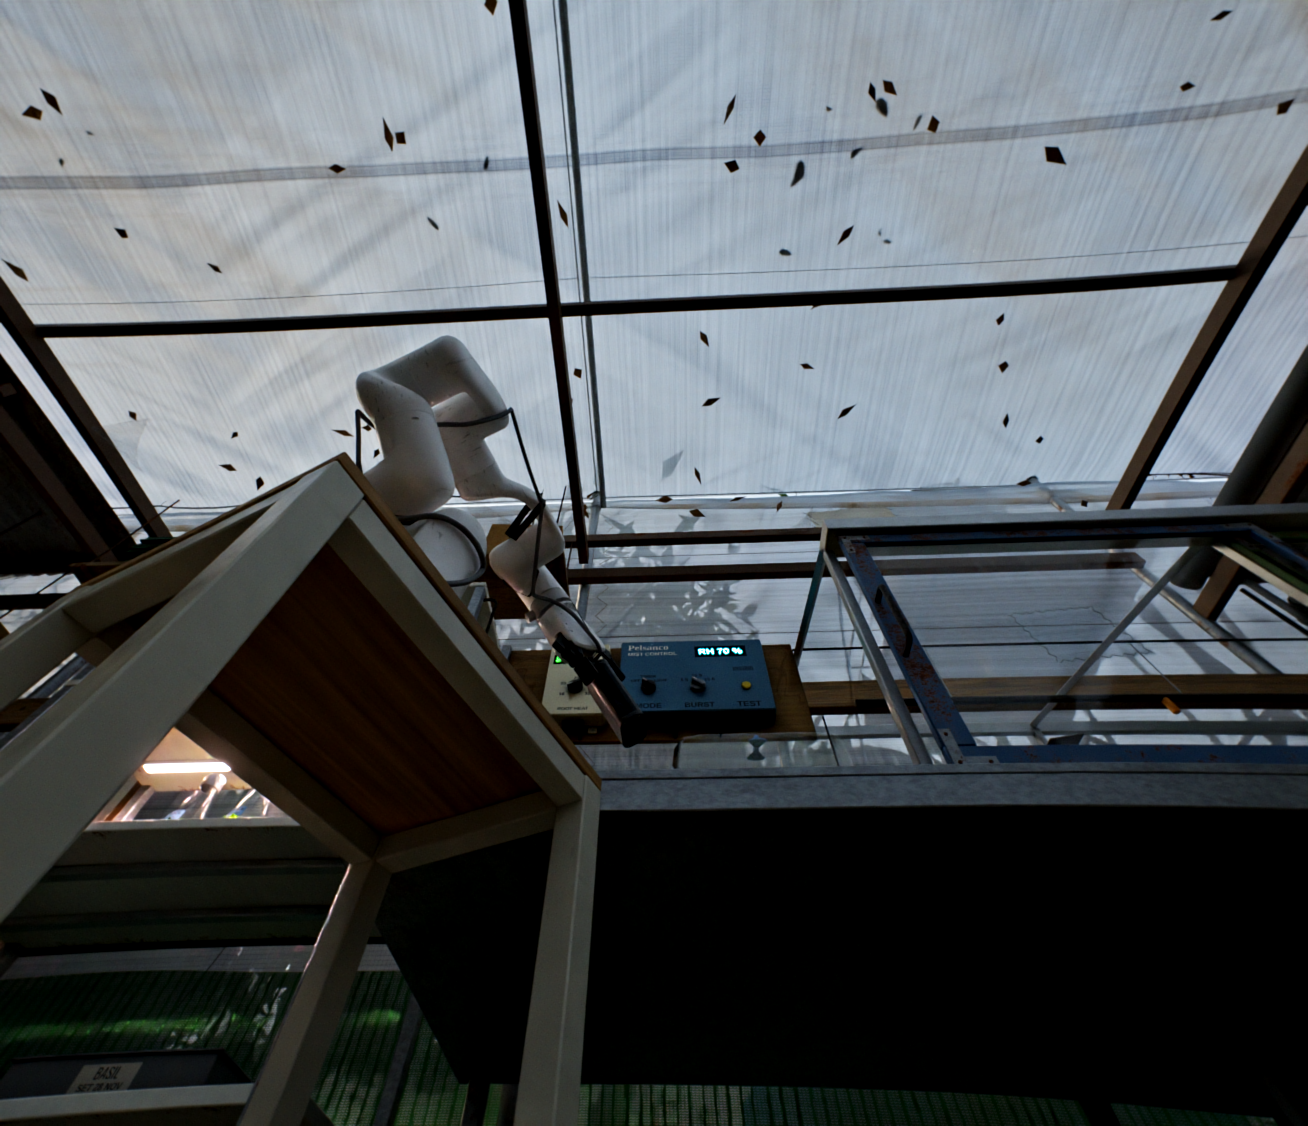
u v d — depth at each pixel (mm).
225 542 454
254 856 1295
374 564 462
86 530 2680
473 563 793
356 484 462
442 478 829
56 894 1381
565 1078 435
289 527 383
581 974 499
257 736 608
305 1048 545
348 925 625
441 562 732
